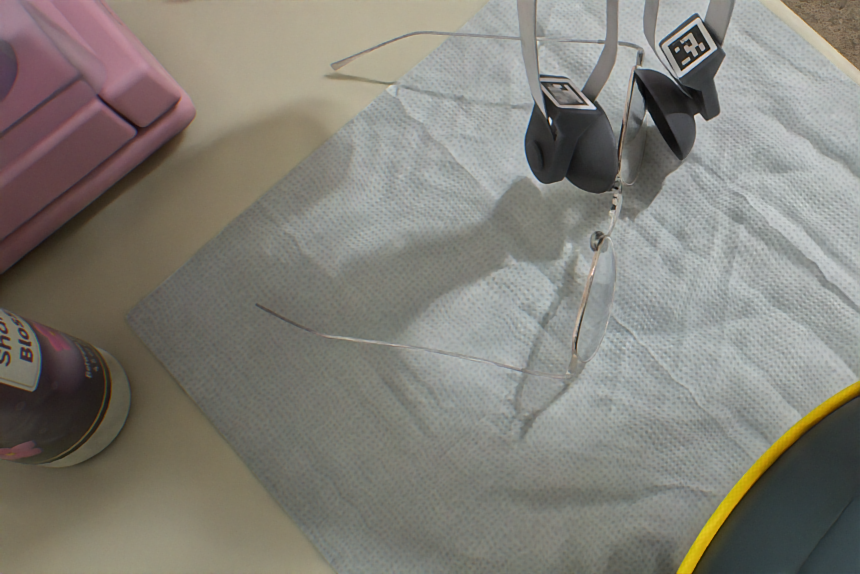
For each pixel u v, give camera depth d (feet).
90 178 1.538
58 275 1.577
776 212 1.551
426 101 1.637
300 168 1.611
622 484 1.448
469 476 1.459
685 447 1.460
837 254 1.532
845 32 4.404
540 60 1.647
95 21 1.496
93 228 1.598
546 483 1.453
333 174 1.606
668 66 1.640
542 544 1.428
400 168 1.605
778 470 1.141
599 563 1.418
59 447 1.401
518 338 1.517
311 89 1.655
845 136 1.593
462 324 1.526
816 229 1.545
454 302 1.537
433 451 1.471
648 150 1.597
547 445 1.468
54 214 1.530
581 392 1.490
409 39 1.675
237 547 1.446
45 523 1.466
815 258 1.526
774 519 1.081
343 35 1.682
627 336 1.510
